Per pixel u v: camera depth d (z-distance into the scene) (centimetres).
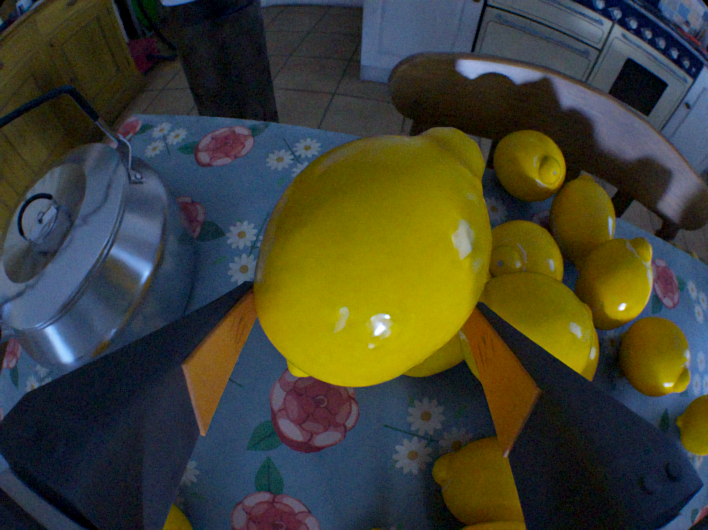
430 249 6.7
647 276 16.3
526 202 27.6
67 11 73.5
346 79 151.7
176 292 20.7
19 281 12.8
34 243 14.4
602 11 74.2
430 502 17.7
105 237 14.9
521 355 6.7
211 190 27.3
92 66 110.2
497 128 31.7
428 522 17.0
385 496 17.9
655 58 74.9
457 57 26.6
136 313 17.0
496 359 7.6
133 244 16.9
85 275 13.9
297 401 20.5
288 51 165.4
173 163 28.8
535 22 94.4
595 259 19.2
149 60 156.9
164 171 28.4
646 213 125.2
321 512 17.4
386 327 7.0
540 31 96.7
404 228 6.6
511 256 17.5
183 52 62.5
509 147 23.4
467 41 114.0
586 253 21.6
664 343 15.8
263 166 28.4
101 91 124.6
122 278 16.2
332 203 6.9
